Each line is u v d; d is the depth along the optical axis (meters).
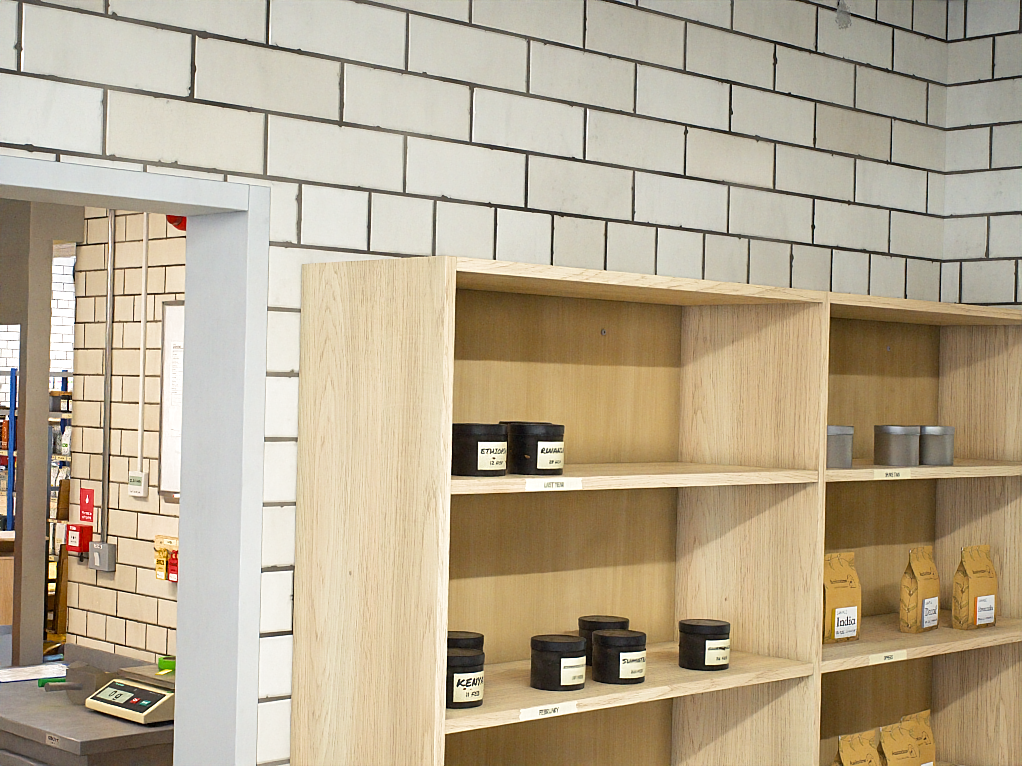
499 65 2.630
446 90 2.556
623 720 2.828
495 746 2.630
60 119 2.121
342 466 2.302
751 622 2.796
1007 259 3.380
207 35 2.266
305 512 2.358
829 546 3.214
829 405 3.208
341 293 2.310
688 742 2.886
